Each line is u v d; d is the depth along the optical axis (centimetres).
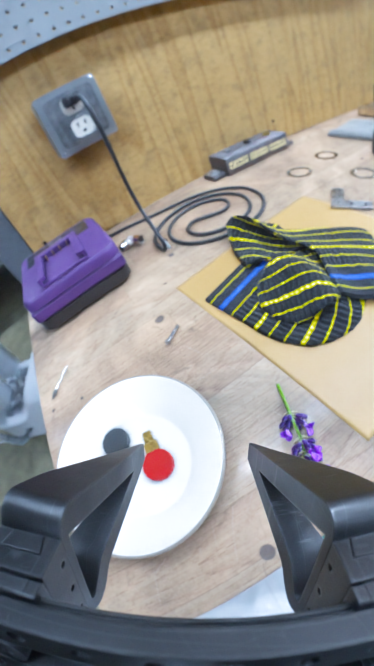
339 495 5.9
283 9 38.0
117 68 36.0
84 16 27.4
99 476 8.3
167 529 15.4
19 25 24.4
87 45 31.7
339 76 53.5
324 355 21.8
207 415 19.2
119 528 9.4
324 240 28.1
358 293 22.7
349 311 22.4
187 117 46.7
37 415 119.9
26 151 37.9
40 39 27.0
